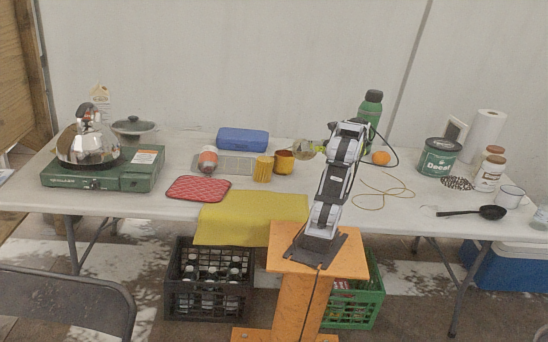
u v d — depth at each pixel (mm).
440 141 1992
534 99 2257
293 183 1833
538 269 2315
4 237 1815
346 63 2130
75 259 1786
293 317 1536
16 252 2304
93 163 1597
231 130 2078
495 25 2041
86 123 1599
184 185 1715
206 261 2385
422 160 2000
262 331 1992
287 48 2080
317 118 2294
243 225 1580
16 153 3227
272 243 1431
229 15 1991
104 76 2146
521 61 2137
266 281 2294
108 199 1600
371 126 1544
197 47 2070
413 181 1952
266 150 2084
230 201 1664
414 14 2003
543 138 2389
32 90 1976
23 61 1892
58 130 2305
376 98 1972
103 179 1601
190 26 2014
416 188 1898
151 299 2111
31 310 1265
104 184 1614
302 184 1833
